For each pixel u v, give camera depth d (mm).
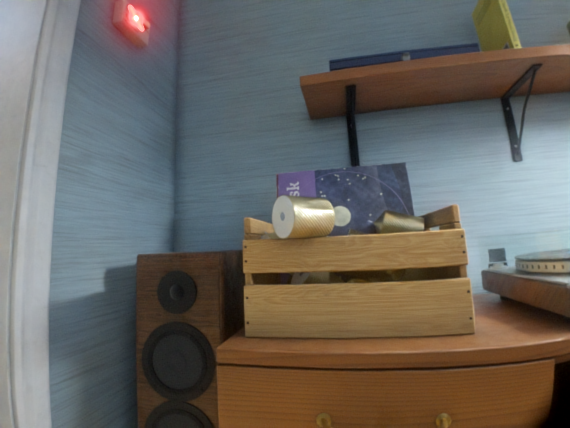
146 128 952
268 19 1124
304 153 994
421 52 792
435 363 405
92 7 755
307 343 487
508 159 841
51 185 585
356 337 495
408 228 665
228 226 1010
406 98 875
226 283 688
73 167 669
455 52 772
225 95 1107
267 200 994
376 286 504
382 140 942
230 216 1015
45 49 596
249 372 464
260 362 463
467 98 878
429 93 846
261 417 446
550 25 872
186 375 634
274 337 525
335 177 816
